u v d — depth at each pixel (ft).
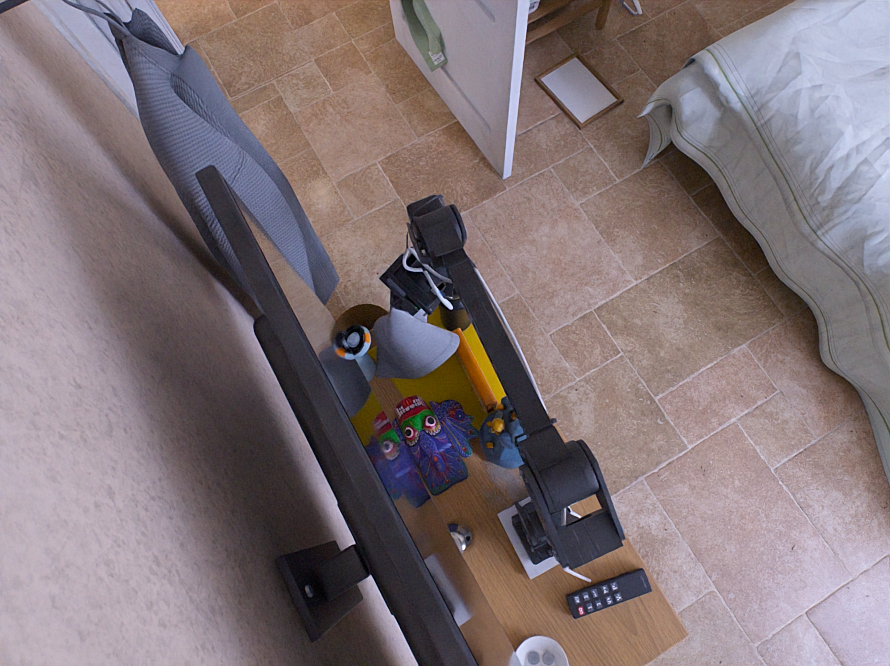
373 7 8.640
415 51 7.977
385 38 8.459
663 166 7.676
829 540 6.242
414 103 8.104
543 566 3.722
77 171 2.032
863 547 6.211
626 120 7.906
